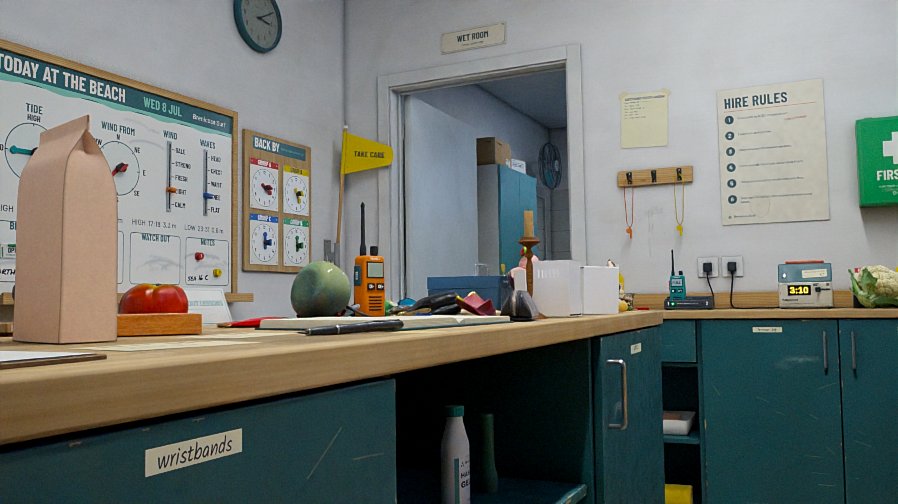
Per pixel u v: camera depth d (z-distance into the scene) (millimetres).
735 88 3300
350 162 4008
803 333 2737
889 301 2707
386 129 4057
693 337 2906
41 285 701
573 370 1398
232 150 3340
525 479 1424
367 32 4160
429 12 3995
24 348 625
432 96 5181
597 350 1400
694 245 3343
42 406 394
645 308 3233
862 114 3076
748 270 3239
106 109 2754
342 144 4012
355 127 4162
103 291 707
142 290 999
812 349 2722
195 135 3150
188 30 3165
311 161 3905
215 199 3240
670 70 3428
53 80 2563
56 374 403
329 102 4073
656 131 3439
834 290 3076
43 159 729
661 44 3451
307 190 3827
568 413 1398
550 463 1408
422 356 771
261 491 547
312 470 602
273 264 3565
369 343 683
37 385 392
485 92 6024
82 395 415
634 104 3490
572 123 3604
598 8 3591
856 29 3101
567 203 7306
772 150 3217
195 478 490
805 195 3151
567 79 3639
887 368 2614
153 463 459
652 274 3417
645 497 1685
